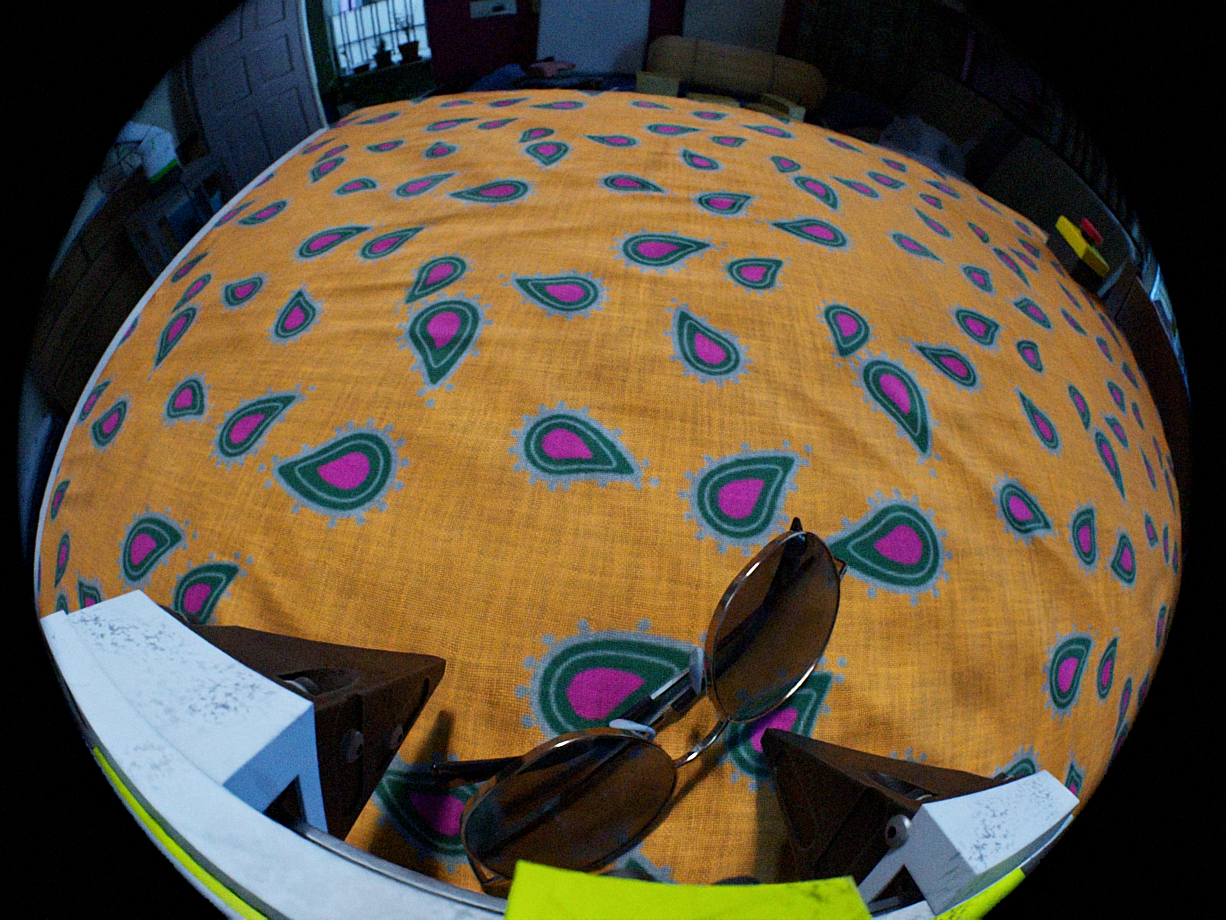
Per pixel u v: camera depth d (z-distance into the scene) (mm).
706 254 221
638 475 154
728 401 171
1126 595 123
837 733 111
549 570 136
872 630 127
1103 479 161
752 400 172
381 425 161
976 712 110
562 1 1202
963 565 138
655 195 253
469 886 87
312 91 1613
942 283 232
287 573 130
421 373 174
